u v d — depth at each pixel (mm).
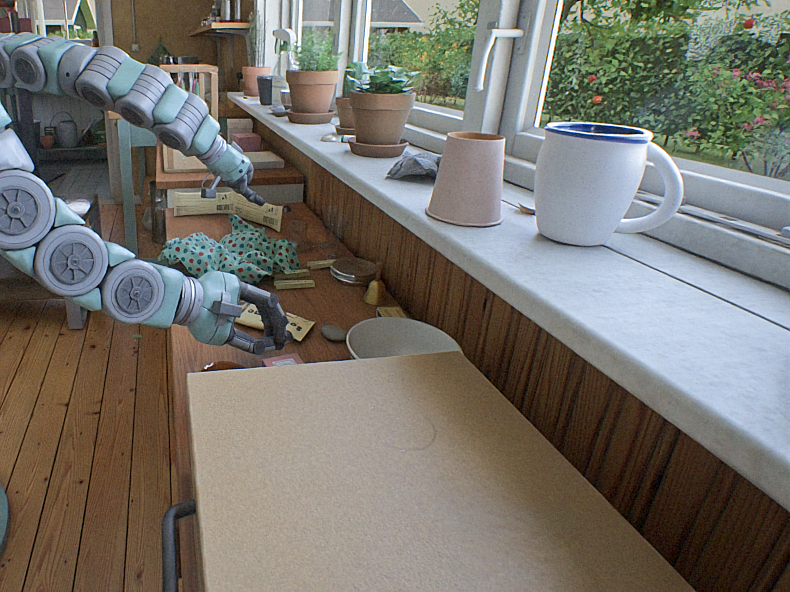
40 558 1171
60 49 854
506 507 330
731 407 257
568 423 514
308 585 283
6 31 4185
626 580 283
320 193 1302
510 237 491
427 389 447
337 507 332
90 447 1504
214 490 345
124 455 1475
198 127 873
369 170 760
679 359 297
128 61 839
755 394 266
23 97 4327
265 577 287
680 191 436
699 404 261
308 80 1166
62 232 490
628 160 422
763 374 282
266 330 686
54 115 5233
